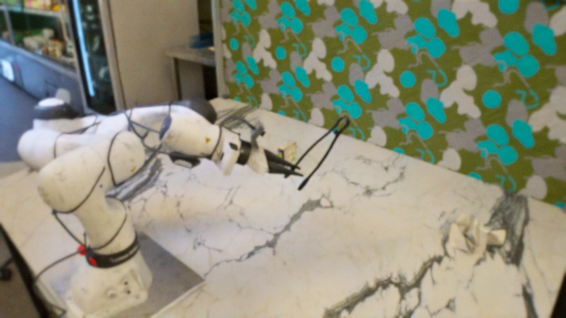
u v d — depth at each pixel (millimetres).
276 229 1240
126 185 1473
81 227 1248
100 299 910
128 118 1059
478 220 1255
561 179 1262
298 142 1772
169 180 1502
